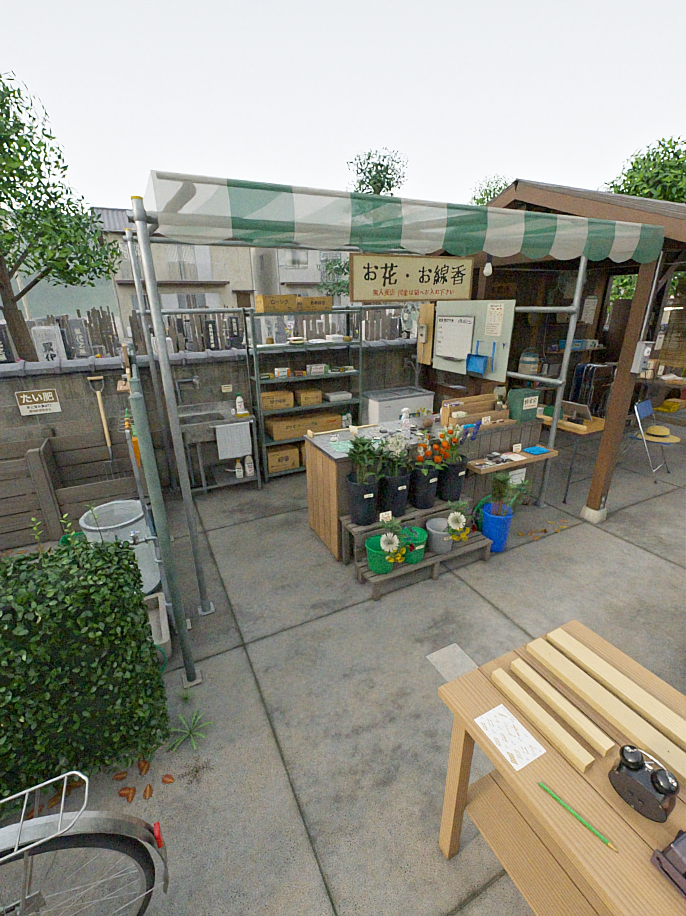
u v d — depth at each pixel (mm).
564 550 3195
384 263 2465
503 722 1116
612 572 2930
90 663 1440
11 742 1404
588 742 1061
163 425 4076
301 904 1336
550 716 1101
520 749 1048
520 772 998
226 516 3785
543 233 2192
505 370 3886
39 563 1454
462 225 1960
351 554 3125
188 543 3366
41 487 3254
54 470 3674
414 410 4827
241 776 1700
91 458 3893
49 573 1359
